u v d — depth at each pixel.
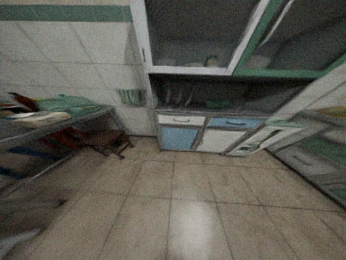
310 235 0.509
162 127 0.678
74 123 0.630
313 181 0.762
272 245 0.472
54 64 0.672
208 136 0.743
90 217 0.546
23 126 0.454
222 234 0.501
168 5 0.302
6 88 0.870
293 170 0.906
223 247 0.460
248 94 0.725
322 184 0.716
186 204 0.622
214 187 0.734
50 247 0.443
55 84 0.803
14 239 0.402
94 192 0.671
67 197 0.636
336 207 0.636
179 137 0.785
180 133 0.734
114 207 0.594
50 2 0.448
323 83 0.660
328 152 0.696
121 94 0.769
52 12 0.472
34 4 0.454
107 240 0.468
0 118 0.358
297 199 0.674
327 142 0.705
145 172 0.838
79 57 0.626
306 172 0.800
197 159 1.009
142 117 1.079
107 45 0.565
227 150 0.920
